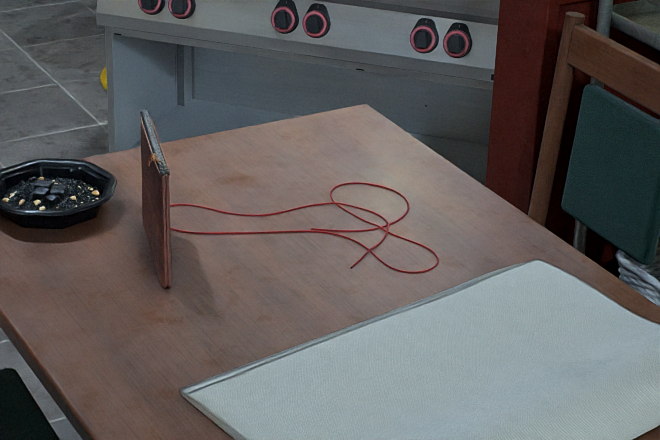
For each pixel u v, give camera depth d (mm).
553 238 2381
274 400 1947
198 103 4394
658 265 3232
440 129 4230
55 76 4872
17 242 2320
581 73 3083
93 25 5273
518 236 2383
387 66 3625
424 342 2082
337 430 1898
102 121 4583
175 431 1910
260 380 1989
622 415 1921
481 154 4151
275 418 1912
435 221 2419
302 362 2032
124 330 2112
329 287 2230
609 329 2118
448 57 3574
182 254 2302
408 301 2202
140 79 4113
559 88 2848
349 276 2259
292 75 4297
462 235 2381
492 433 1861
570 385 1967
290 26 3648
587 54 2772
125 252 2303
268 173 2550
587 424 1897
